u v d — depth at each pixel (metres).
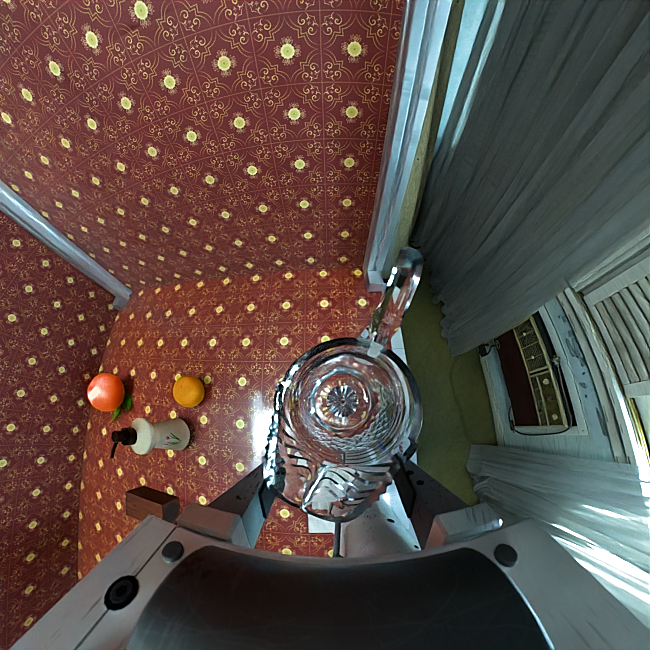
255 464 0.328
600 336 0.430
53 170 0.144
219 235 0.392
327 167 0.276
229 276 0.529
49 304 0.260
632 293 0.294
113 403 0.315
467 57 0.568
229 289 0.509
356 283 0.503
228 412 0.373
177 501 0.273
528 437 0.761
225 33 0.090
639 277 0.264
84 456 0.289
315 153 0.252
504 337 0.966
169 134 0.182
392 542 0.099
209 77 0.130
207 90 0.144
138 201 0.267
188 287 0.521
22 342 0.192
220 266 0.487
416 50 0.098
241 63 0.124
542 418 0.647
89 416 0.342
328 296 0.488
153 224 0.326
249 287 0.509
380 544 0.099
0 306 0.147
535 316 0.756
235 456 0.333
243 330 0.455
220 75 0.131
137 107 0.132
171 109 0.152
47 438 0.210
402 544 0.096
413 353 1.340
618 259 0.325
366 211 0.361
